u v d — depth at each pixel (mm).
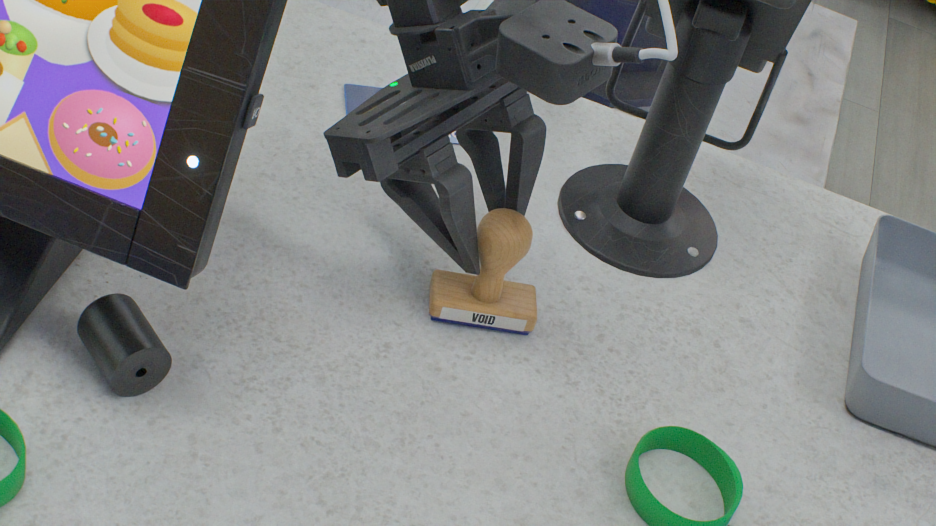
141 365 709
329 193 879
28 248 731
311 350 777
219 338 767
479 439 756
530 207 914
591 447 770
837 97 1333
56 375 721
